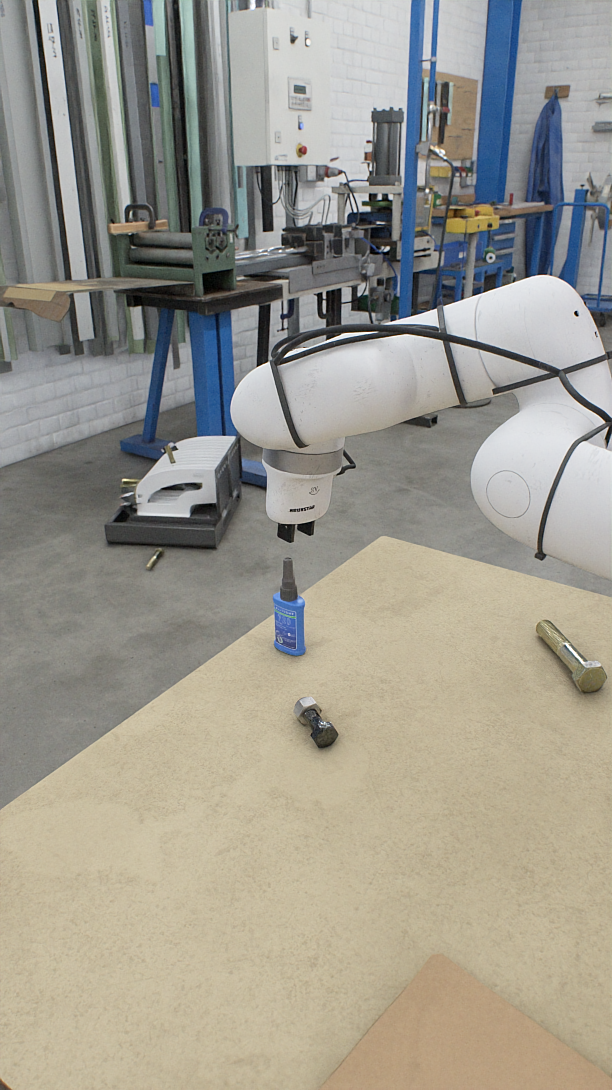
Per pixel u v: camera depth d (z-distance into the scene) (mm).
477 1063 433
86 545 2624
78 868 574
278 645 834
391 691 768
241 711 742
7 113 2746
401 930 525
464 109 6011
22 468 3323
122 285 2605
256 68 3136
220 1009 475
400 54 5116
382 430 3756
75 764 677
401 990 485
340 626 878
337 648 838
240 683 782
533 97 6427
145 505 2594
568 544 482
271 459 717
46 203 3038
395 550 1053
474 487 518
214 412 3079
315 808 627
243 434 671
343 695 763
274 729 717
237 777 660
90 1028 465
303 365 609
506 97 6273
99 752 690
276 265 3375
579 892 550
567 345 540
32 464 3367
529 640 848
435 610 908
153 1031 463
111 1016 472
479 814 619
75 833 605
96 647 2057
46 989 488
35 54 2773
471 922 529
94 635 2111
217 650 2039
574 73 6188
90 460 3406
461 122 6022
